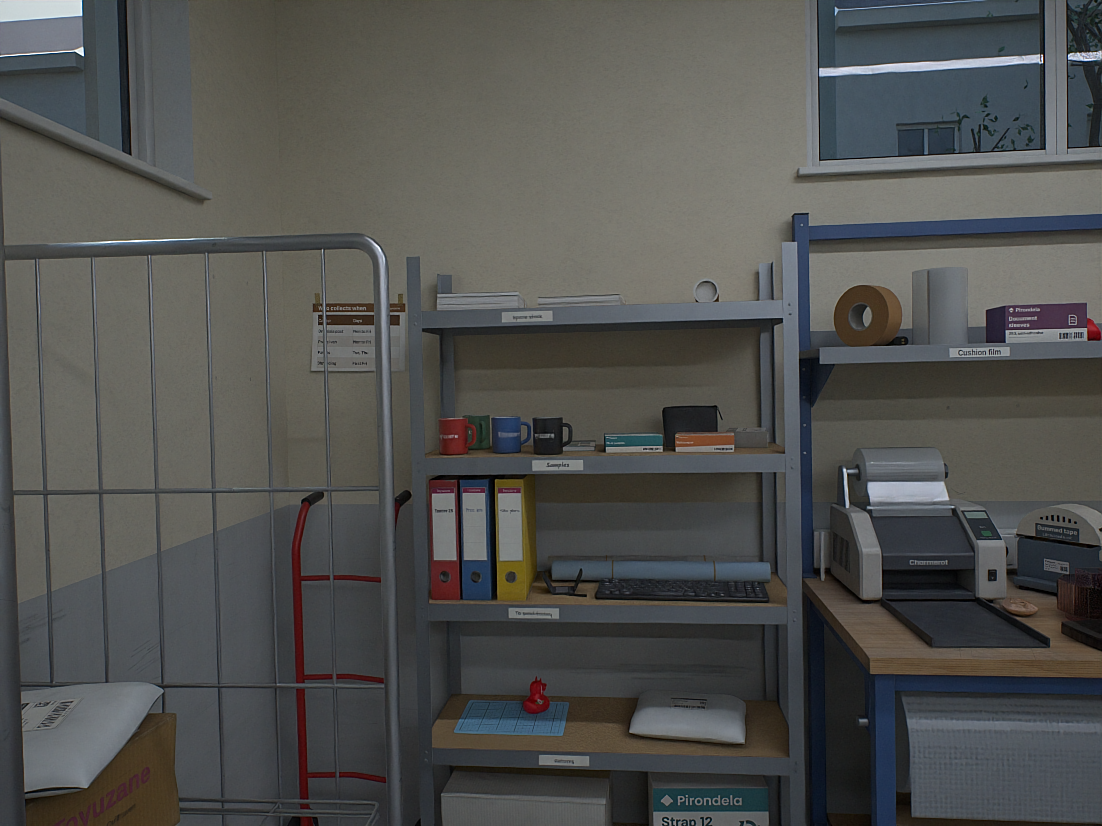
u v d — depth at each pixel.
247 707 2.235
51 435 1.504
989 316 2.151
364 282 2.486
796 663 1.991
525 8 2.411
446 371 2.437
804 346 2.291
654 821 2.105
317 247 1.197
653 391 2.399
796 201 2.341
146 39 1.992
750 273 2.360
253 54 2.345
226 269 2.165
